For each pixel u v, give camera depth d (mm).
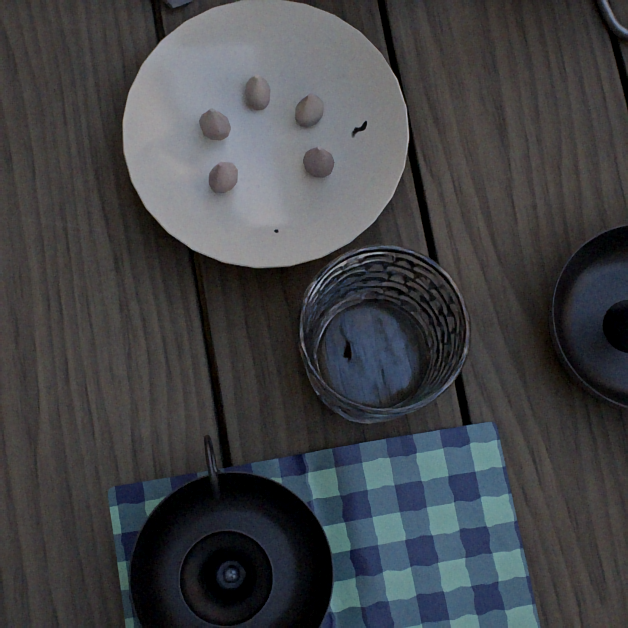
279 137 672
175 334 648
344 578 618
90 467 630
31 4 692
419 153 676
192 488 609
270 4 653
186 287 655
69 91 680
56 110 677
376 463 632
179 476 630
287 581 617
